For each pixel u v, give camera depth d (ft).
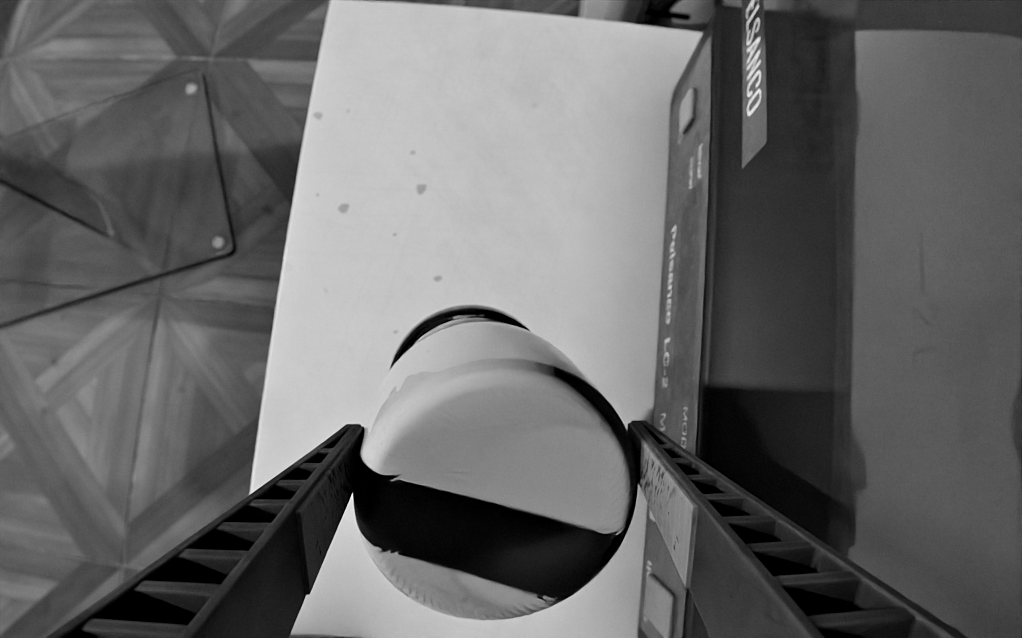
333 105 1.030
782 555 0.289
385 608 0.918
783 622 0.237
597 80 1.043
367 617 0.915
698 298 0.759
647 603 0.822
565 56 1.048
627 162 1.022
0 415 3.266
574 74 1.044
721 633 0.306
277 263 3.412
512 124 1.029
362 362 0.969
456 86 1.037
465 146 1.022
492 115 1.031
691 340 0.772
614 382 0.971
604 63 1.048
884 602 0.243
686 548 0.358
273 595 0.304
